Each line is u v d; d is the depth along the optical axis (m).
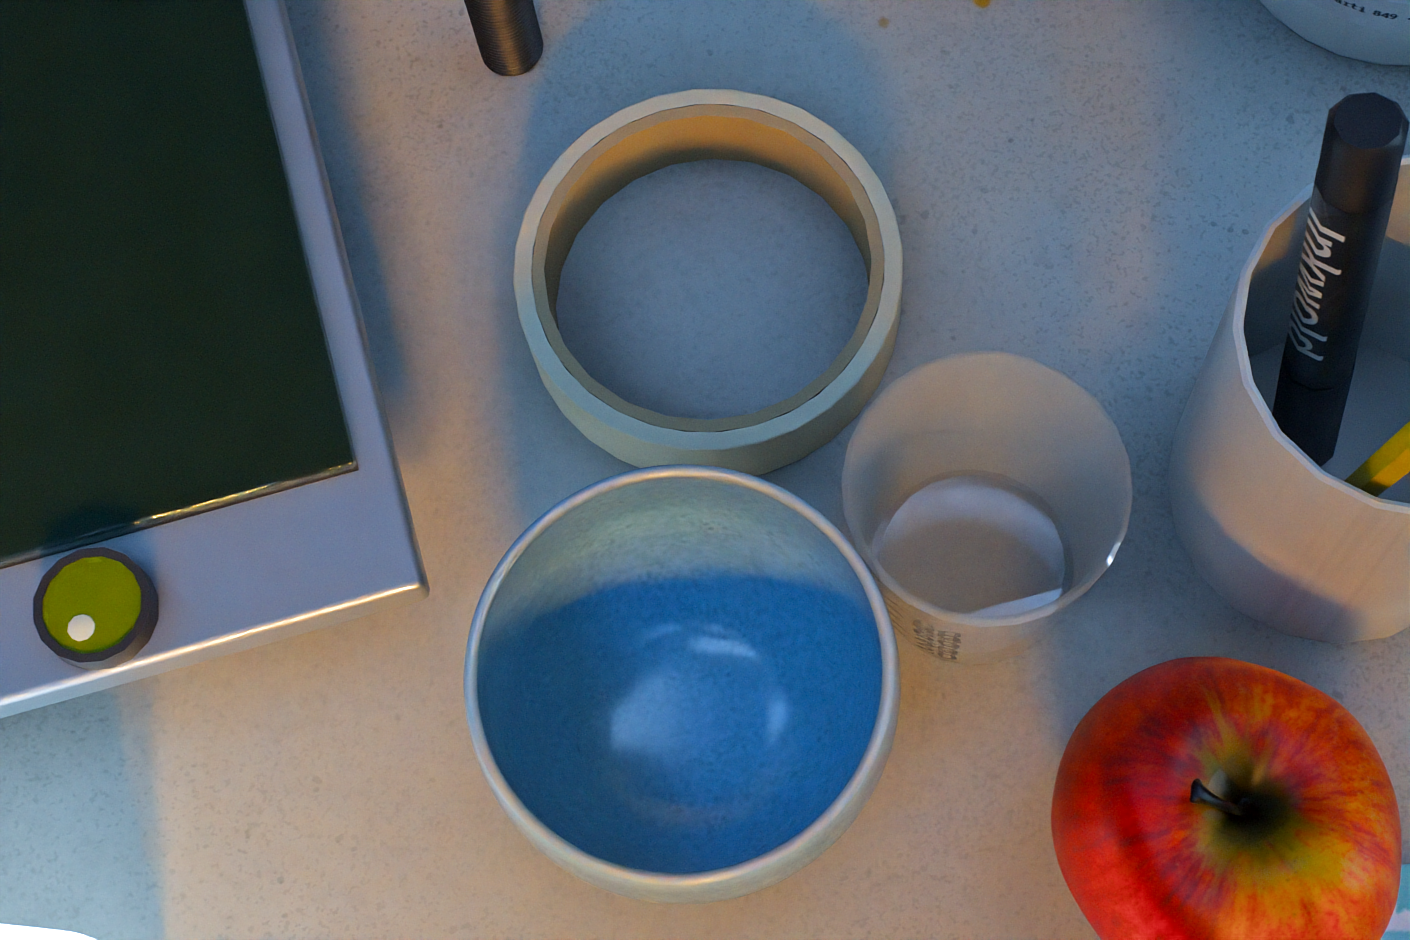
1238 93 0.587
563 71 0.598
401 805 0.545
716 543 0.529
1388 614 0.522
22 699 0.521
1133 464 0.560
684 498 0.513
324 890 0.540
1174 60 0.590
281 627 0.523
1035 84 0.590
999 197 0.582
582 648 0.536
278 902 0.540
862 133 0.589
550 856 0.482
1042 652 0.547
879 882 0.534
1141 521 0.555
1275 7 0.585
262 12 0.569
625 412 0.545
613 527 0.519
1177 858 0.469
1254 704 0.479
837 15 0.599
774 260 0.580
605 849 0.513
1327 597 0.511
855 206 0.560
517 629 0.517
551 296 0.569
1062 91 0.589
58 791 0.550
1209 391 0.493
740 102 0.567
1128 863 0.474
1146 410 0.563
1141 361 0.567
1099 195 0.581
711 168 0.588
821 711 0.530
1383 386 0.559
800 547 0.515
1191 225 0.577
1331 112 0.431
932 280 0.576
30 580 0.528
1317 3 0.569
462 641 0.556
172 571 0.527
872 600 0.485
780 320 0.575
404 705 0.552
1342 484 0.451
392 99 0.599
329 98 0.600
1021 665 0.547
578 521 0.507
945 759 0.541
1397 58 0.580
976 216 0.581
